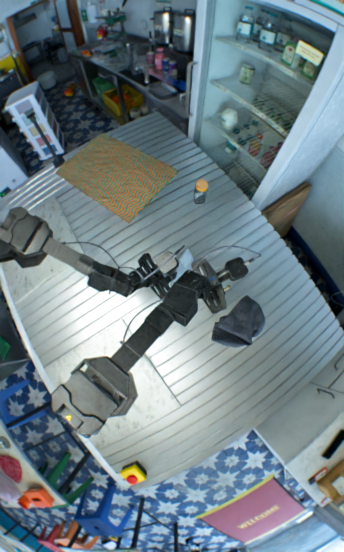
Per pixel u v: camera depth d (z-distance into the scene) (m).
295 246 1.779
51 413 1.439
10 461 0.692
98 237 0.834
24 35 1.964
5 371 1.374
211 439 0.650
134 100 1.834
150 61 1.212
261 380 0.701
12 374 1.508
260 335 0.753
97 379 0.615
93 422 0.284
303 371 0.704
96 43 1.568
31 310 0.763
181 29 0.823
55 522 1.047
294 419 0.864
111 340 0.724
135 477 0.548
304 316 0.755
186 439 0.657
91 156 0.939
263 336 0.740
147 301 0.786
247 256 0.813
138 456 0.633
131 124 0.995
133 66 1.182
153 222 0.854
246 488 1.259
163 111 1.170
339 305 1.646
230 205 0.867
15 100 1.243
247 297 0.772
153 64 1.252
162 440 0.661
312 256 1.691
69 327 0.750
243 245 0.824
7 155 1.494
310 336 0.736
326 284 1.694
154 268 0.593
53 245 0.494
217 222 0.847
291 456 0.639
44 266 0.789
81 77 1.817
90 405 0.299
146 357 0.711
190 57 1.029
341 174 1.011
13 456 0.718
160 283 0.623
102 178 0.903
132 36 1.404
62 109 2.293
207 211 0.859
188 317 0.407
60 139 1.996
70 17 1.346
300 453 0.612
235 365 0.717
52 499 0.643
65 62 2.815
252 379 0.703
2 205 0.886
